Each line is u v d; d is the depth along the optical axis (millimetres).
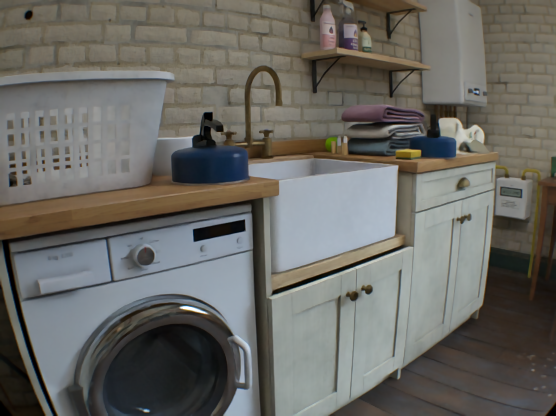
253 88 1745
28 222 699
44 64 1199
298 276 1229
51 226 730
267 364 1175
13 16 1075
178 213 986
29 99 765
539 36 2389
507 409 1305
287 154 1905
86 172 1170
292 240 1209
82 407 815
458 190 1747
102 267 859
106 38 1324
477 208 1888
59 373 806
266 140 1724
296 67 1877
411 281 1570
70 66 1259
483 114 2882
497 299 2364
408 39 2411
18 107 753
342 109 2096
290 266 1218
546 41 2353
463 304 1956
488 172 1951
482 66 2496
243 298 1120
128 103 926
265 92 1786
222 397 1060
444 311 1813
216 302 1065
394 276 1500
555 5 2167
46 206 775
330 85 2025
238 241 1077
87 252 834
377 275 1416
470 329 2036
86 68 1295
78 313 834
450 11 2270
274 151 1826
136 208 841
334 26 1807
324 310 1276
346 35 1866
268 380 1183
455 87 2350
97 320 864
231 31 1642
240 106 1718
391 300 1510
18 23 1099
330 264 1311
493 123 2830
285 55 1832
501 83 2723
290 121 1897
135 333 879
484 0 2672
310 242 1257
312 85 1950
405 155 1558
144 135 977
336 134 2094
